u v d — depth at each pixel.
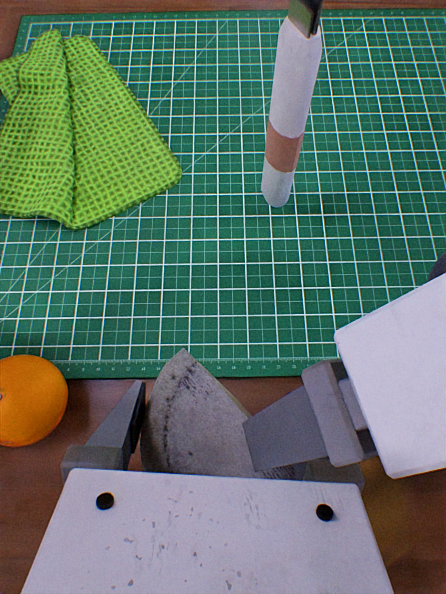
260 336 0.352
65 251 0.383
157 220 0.394
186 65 0.467
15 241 0.387
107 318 0.359
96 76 0.459
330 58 0.470
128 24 0.493
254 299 0.364
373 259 0.378
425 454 0.101
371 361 0.114
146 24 0.493
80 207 0.397
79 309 0.362
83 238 0.388
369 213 0.395
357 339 0.118
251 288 0.368
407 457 0.104
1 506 0.310
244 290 0.368
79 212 0.395
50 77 0.438
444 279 0.102
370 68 0.464
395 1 0.510
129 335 0.354
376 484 0.313
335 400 0.122
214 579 0.122
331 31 0.486
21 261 0.380
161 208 0.399
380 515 0.305
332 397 0.123
